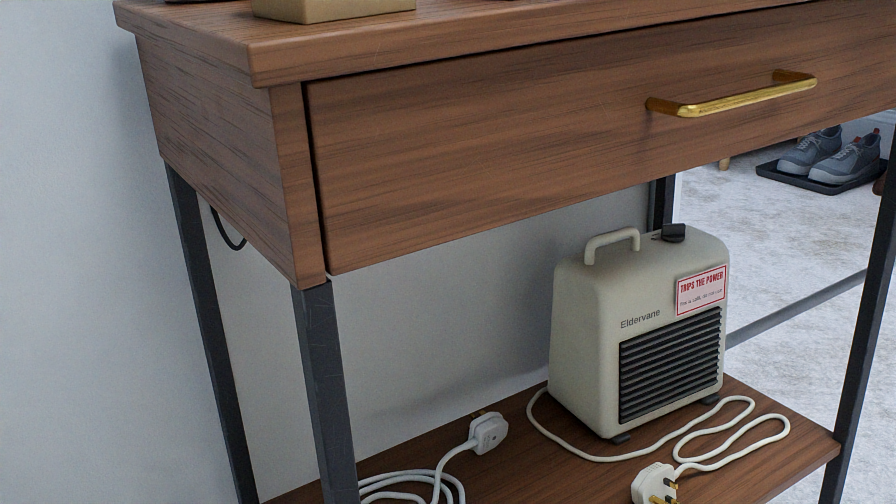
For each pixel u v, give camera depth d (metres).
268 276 0.812
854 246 1.907
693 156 0.559
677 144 0.544
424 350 0.967
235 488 0.842
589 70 0.476
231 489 0.878
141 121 0.689
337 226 0.415
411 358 0.960
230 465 0.827
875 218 2.064
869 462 1.178
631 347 0.887
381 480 0.891
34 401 0.720
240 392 0.841
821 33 0.595
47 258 0.684
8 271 0.669
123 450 0.787
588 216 1.049
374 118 0.405
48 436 0.739
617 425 0.921
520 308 1.036
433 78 0.417
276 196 0.406
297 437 0.904
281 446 0.896
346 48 0.370
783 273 1.791
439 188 0.444
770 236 1.991
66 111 0.652
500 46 0.419
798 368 1.427
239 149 0.445
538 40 0.432
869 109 0.671
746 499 0.830
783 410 0.971
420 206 0.440
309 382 0.455
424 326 0.954
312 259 0.416
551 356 0.982
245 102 0.410
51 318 0.703
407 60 0.391
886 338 1.505
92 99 0.661
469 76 0.429
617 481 0.869
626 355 0.887
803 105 0.613
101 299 0.723
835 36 0.606
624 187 0.529
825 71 0.615
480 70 0.432
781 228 2.035
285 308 0.837
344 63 0.373
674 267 0.896
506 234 0.977
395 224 0.435
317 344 0.438
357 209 0.418
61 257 0.690
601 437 0.926
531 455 0.919
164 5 0.552
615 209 1.074
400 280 0.910
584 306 0.885
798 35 0.580
